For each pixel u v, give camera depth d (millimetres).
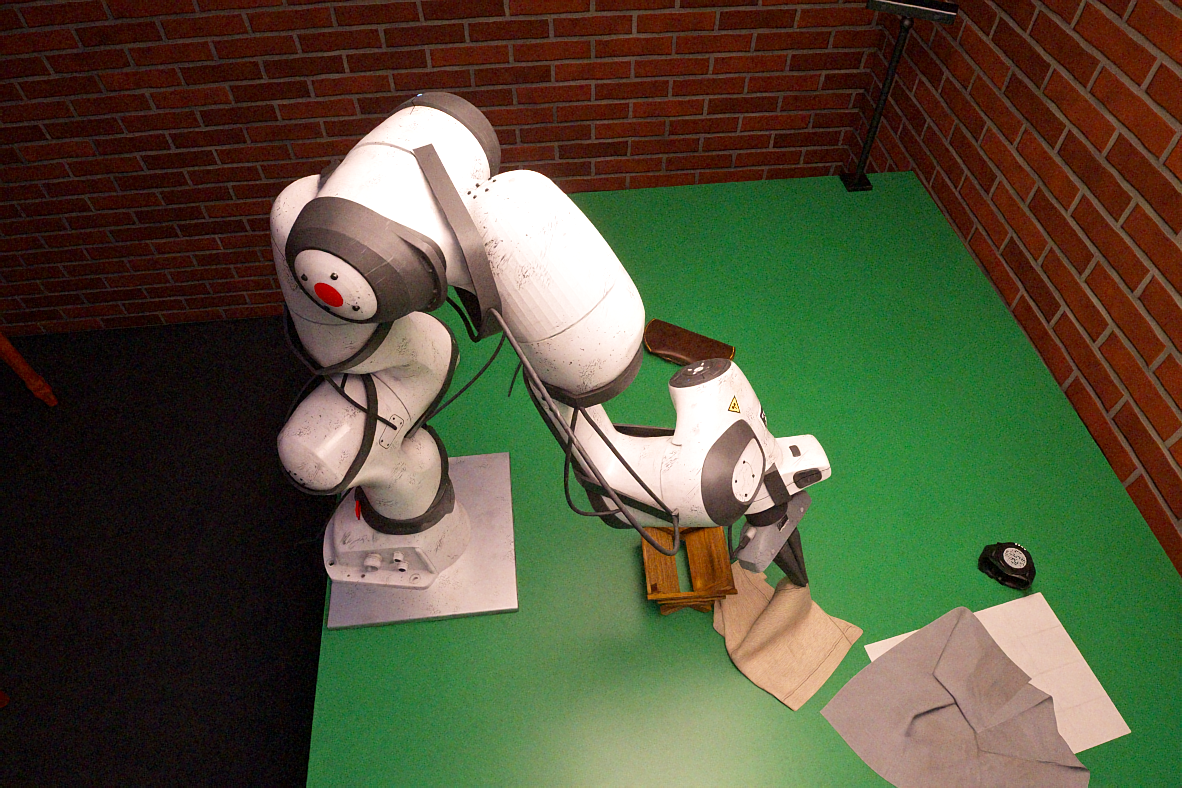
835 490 1164
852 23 1927
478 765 912
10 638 1834
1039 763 899
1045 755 903
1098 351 1261
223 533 2032
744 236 1569
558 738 932
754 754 917
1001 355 1345
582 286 542
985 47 1505
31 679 1767
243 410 2312
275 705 1734
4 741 1671
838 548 1099
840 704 953
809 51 1981
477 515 1125
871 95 2044
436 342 840
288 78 1909
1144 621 1016
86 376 2411
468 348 1368
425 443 931
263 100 1949
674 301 1443
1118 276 1201
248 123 1997
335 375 805
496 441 1232
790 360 1341
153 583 1935
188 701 1738
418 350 783
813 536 1113
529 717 949
